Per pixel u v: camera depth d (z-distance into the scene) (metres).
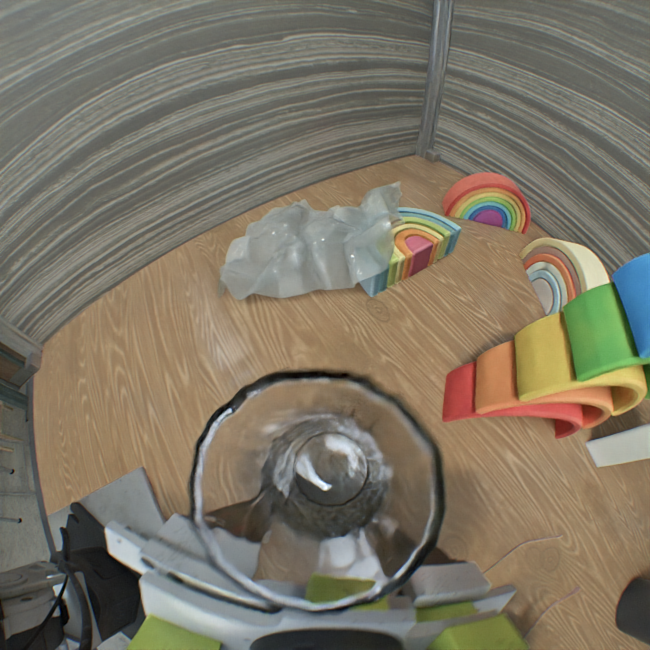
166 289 0.360
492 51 0.239
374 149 0.489
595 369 0.091
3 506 0.621
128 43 0.126
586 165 0.244
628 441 0.135
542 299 0.306
